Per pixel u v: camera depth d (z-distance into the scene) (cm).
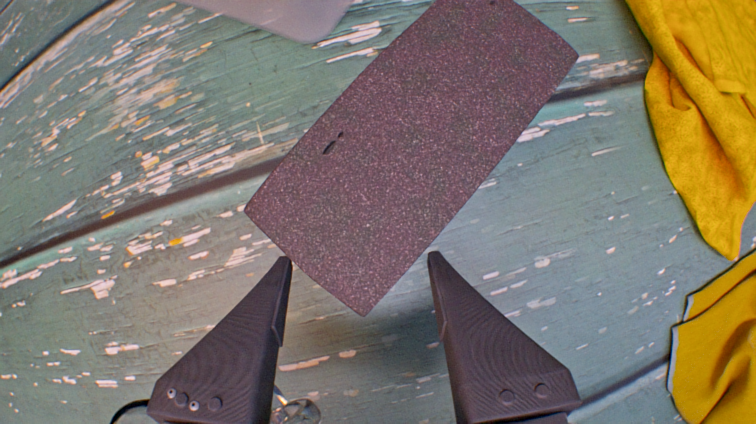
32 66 22.9
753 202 17.3
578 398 8.7
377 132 13.0
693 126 16.0
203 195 20.6
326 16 21.0
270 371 10.9
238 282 20.1
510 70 12.9
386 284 12.6
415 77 13.1
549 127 19.7
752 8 16.6
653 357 18.1
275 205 13.1
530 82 12.8
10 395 20.7
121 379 20.1
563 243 19.1
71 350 20.5
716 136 15.6
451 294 12.7
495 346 10.5
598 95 19.6
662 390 17.8
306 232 12.9
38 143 22.0
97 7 22.7
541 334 18.8
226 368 9.9
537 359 9.9
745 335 15.3
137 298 20.4
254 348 10.7
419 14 20.7
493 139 12.8
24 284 21.2
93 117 21.7
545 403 8.6
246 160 20.6
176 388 9.1
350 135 13.1
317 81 20.7
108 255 20.7
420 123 13.0
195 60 21.3
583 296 18.8
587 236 19.1
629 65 19.6
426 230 12.7
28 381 20.6
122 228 20.8
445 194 12.7
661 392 17.8
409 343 19.3
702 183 18.0
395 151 12.9
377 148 13.0
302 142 13.2
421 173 12.8
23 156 22.1
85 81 22.0
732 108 14.1
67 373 20.4
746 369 14.1
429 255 14.8
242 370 9.9
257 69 21.0
